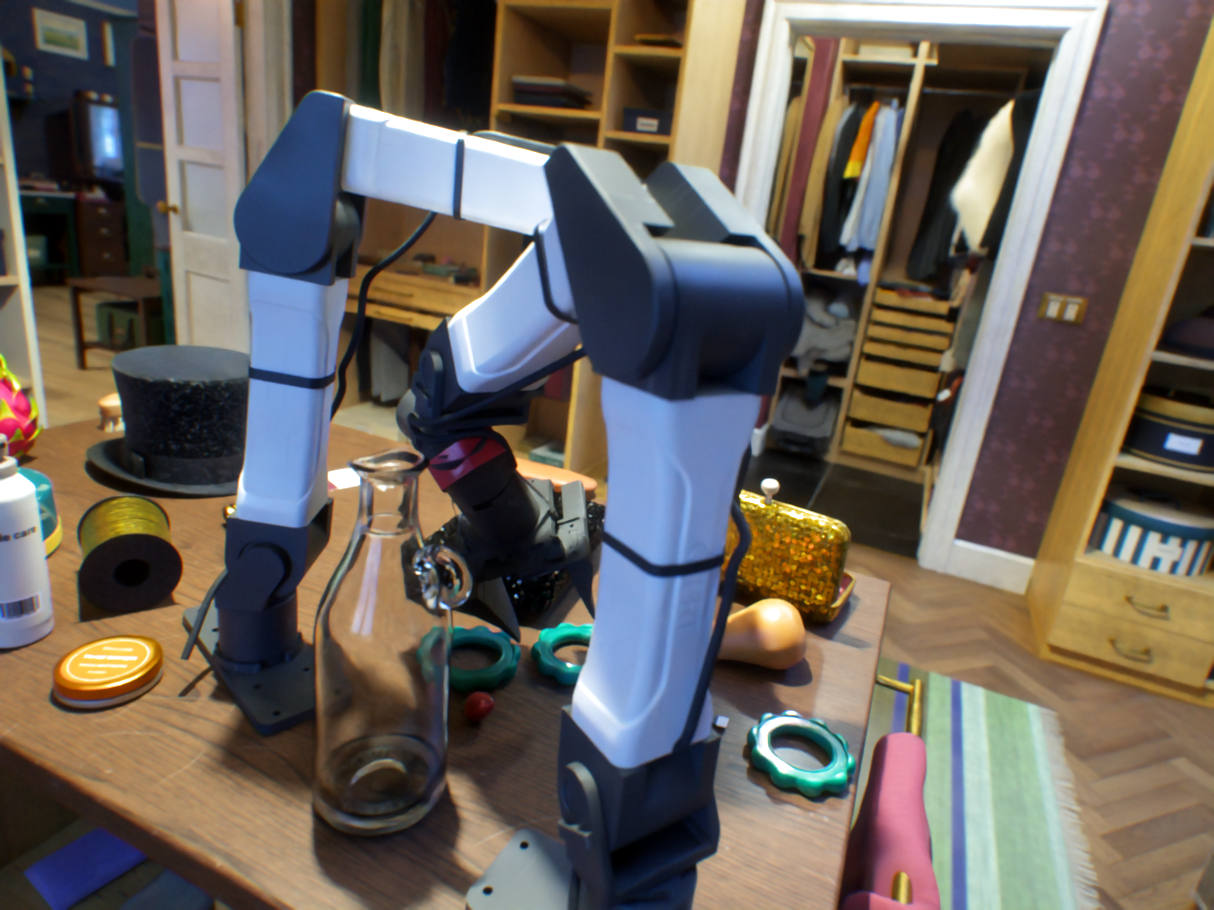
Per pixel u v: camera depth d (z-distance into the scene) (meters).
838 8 2.798
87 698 0.566
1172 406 2.275
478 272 3.672
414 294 3.194
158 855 0.482
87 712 0.568
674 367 0.313
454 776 0.553
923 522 3.413
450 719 0.611
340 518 0.932
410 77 3.144
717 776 0.587
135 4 6.784
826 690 0.714
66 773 0.512
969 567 3.096
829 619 0.824
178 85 3.182
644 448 0.341
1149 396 2.331
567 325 0.425
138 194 4.353
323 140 0.484
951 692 2.298
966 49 3.379
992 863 1.678
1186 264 2.571
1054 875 1.667
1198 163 2.170
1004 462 2.961
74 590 0.716
